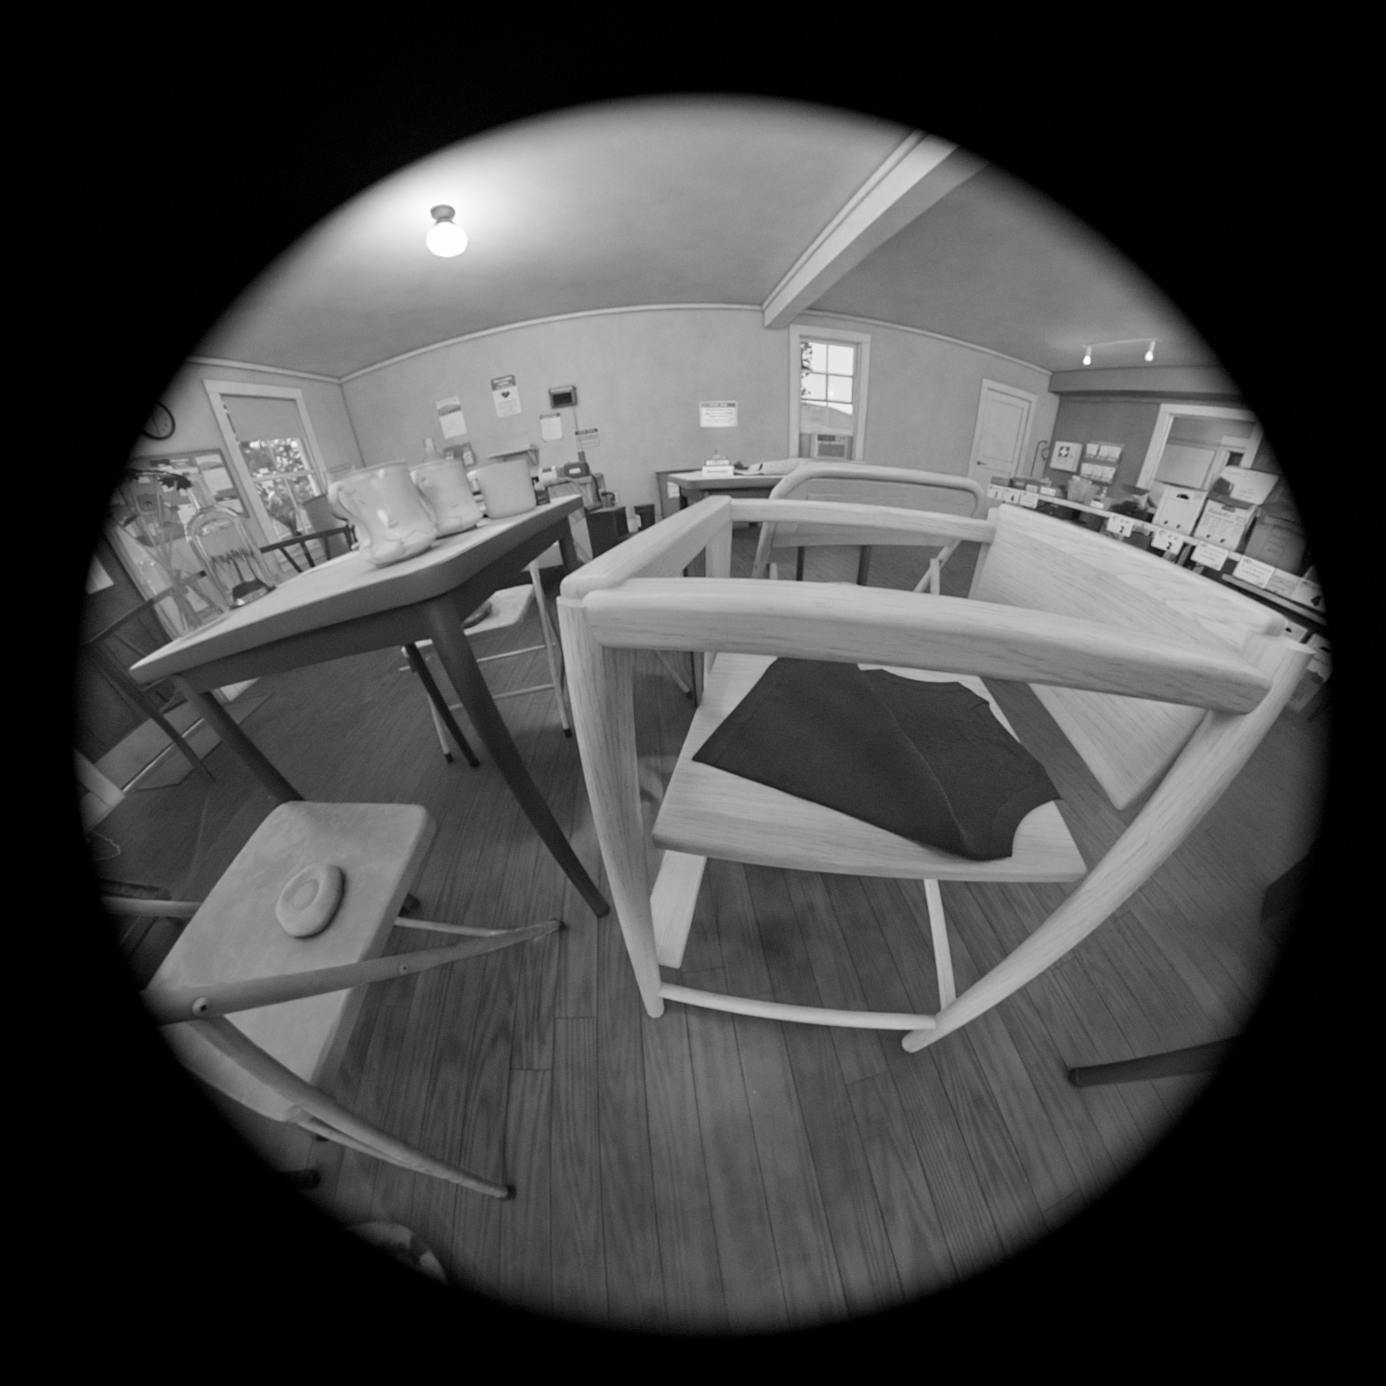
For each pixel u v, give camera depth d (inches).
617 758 7.41
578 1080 17.96
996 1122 13.18
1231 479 65.18
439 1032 19.39
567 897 29.27
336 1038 7.85
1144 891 22.19
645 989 16.63
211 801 36.59
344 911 11.60
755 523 156.14
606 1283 8.59
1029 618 4.42
